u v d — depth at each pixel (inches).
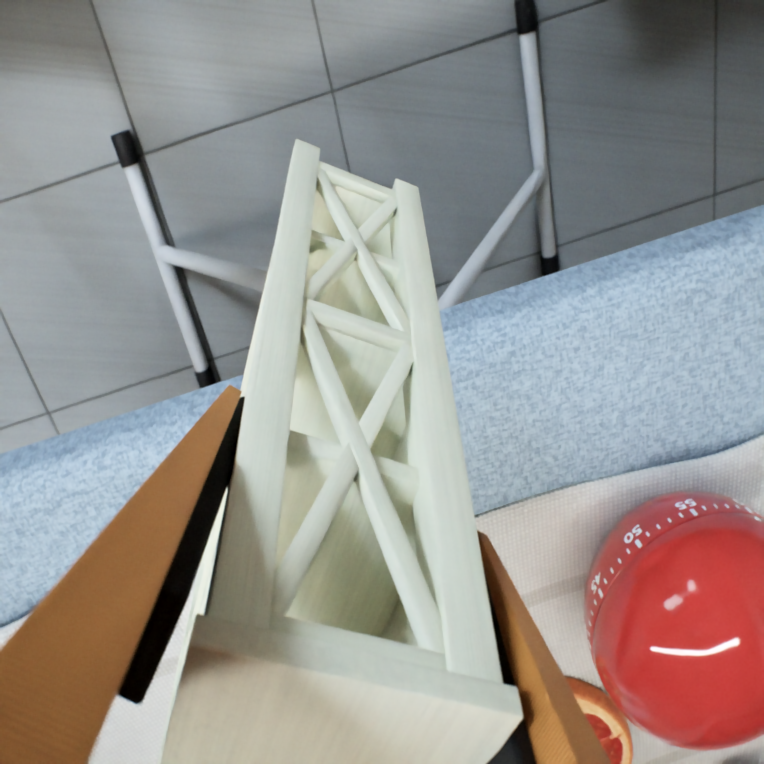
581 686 9.95
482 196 42.37
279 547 2.94
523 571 9.12
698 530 7.46
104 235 40.67
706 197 44.15
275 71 38.12
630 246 44.84
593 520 8.88
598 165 42.39
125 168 38.41
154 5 36.14
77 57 36.71
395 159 40.84
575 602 9.49
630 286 7.80
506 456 8.41
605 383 8.14
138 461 7.92
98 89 37.46
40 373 43.71
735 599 7.05
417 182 41.54
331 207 4.28
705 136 42.43
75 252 40.88
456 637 2.17
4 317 42.01
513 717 2.01
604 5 38.69
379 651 2.05
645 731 7.97
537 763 2.03
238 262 42.27
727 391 8.39
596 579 8.17
